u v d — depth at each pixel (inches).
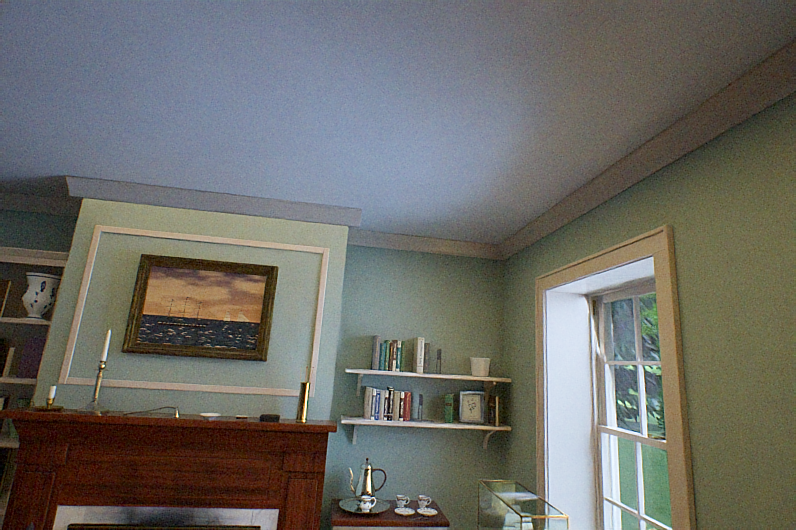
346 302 115.71
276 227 99.99
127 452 85.09
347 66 52.42
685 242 59.17
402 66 51.81
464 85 54.58
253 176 86.80
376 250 120.15
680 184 61.07
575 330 97.11
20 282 103.69
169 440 85.20
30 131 73.77
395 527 92.73
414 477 108.97
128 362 88.99
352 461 107.45
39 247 106.47
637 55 47.56
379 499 103.20
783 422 44.05
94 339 88.89
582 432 92.33
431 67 51.66
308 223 101.41
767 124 48.88
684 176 60.47
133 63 54.31
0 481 91.04
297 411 88.44
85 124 70.26
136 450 85.41
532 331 103.08
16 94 62.80
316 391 93.67
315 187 90.42
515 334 112.74
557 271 91.85
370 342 114.45
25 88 61.15
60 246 107.29
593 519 88.76
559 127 62.56
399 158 75.22
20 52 53.49
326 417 92.86
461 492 109.99
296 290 97.63
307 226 101.21
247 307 94.55
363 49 49.38
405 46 48.49
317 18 45.27
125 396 87.56
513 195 88.02
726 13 41.36
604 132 63.09
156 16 46.34
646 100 55.18
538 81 52.92
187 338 91.27
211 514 85.39
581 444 91.73
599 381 95.42
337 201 97.66
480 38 46.60
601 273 78.05
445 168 77.92
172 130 70.47
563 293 98.59
